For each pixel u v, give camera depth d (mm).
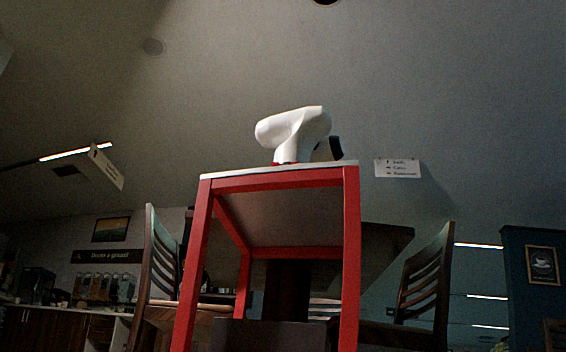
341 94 2403
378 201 3693
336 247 1014
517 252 2549
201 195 810
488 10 1335
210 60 2383
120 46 2366
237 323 769
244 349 746
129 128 3388
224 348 769
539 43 1356
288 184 721
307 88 2443
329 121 893
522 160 2321
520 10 1237
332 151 1154
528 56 1472
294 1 1746
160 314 1292
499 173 2590
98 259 5262
